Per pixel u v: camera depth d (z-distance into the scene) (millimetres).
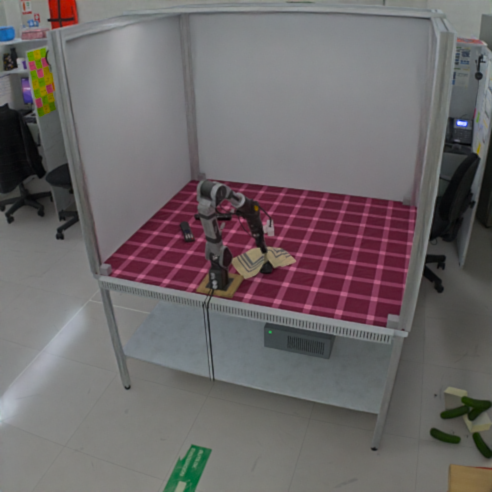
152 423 2243
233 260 2103
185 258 2149
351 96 2393
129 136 2189
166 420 2259
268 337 2323
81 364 2598
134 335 2462
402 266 2034
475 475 1140
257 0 5346
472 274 3213
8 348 2710
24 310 3028
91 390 2430
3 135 3655
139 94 2209
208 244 1857
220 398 2375
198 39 2505
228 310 1864
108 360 2625
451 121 3348
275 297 1882
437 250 3501
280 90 2502
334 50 2306
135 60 2125
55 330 2853
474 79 3281
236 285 1939
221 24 2424
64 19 6102
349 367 2216
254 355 2314
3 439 2139
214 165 2858
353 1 4765
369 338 1707
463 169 2570
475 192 3008
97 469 2013
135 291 1991
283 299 1869
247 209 1903
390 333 1675
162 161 2532
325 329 1754
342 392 2084
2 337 2796
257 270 2028
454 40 1175
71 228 3990
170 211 2556
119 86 2043
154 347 2381
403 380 2418
